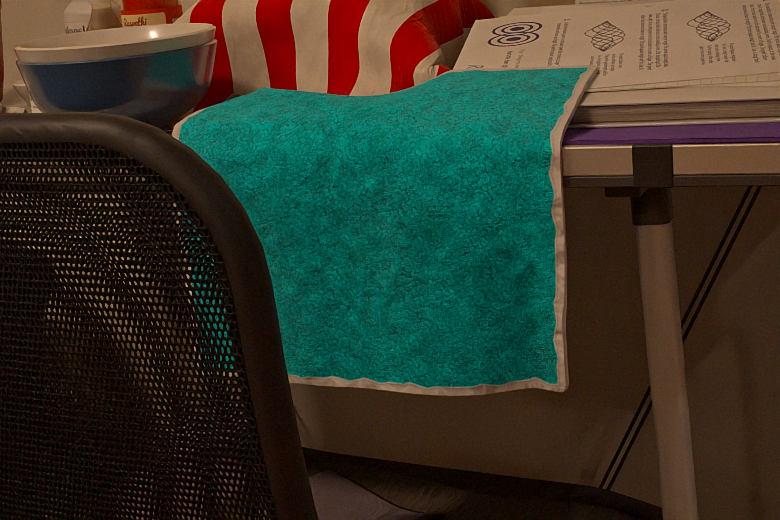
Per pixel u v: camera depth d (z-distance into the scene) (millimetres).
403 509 1139
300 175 937
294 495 659
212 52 1047
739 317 1433
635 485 1524
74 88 998
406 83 1042
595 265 1476
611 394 1507
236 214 620
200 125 973
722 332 1444
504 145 881
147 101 1008
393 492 1180
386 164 913
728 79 904
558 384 914
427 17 1093
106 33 1121
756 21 1019
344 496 1172
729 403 1460
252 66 1144
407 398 1601
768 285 1413
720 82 901
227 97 1156
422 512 1131
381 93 1068
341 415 1640
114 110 1005
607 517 1070
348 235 938
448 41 1118
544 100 912
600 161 864
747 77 903
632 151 854
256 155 947
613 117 914
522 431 1558
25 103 1352
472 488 1187
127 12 1338
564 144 875
